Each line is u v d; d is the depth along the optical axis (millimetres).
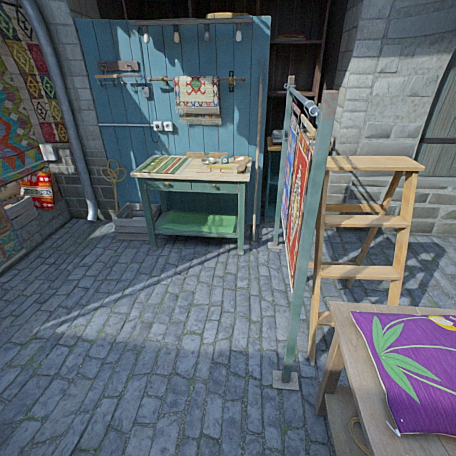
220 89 2353
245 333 1800
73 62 2356
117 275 2312
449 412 702
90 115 2567
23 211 2515
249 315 1932
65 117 2498
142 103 2476
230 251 2593
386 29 2031
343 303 1096
